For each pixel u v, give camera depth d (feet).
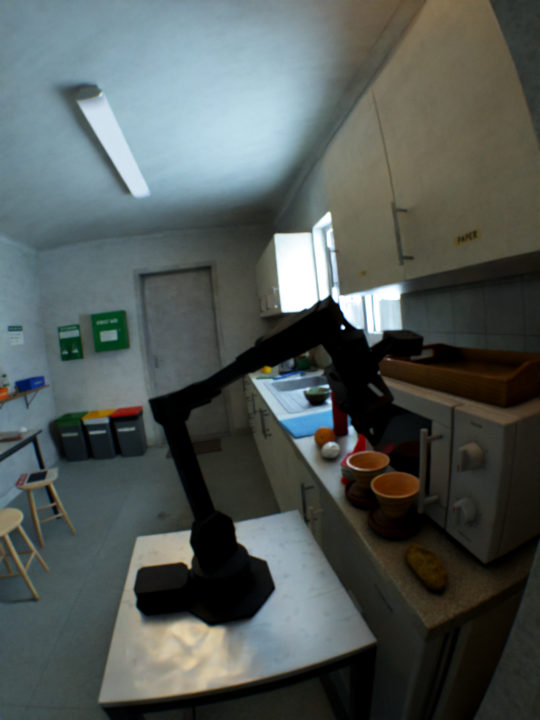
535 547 1.258
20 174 5.021
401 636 1.315
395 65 1.976
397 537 1.616
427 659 1.156
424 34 1.559
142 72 3.379
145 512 6.819
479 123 1.426
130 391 11.295
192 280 11.964
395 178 2.422
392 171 2.440
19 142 4.050
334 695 2.050
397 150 2.294
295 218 9.150
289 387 7.388
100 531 5.931
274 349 1.341
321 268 7.866
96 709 2.146
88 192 6.725
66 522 6.168
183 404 1.553
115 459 10.226
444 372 1.730
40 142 4.267
